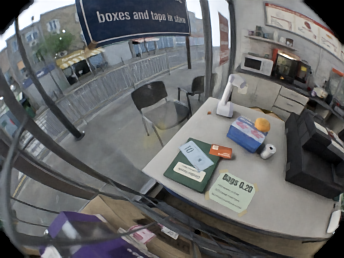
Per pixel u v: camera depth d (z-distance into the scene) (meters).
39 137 0.109
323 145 0.159
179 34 0.408
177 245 0.158
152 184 0.877
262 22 0.634
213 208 0.278
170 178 0.374
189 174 0.363
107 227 0.132
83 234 0.074
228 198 0.290
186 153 0.424
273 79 1.015
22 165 0.126
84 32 0.150
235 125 0.402
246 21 0.784
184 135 0.507
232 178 0.336
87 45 0.183
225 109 0.522
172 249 0.130
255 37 0.842
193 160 0.399
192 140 0.465
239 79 0.380
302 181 0.202
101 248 0.067
